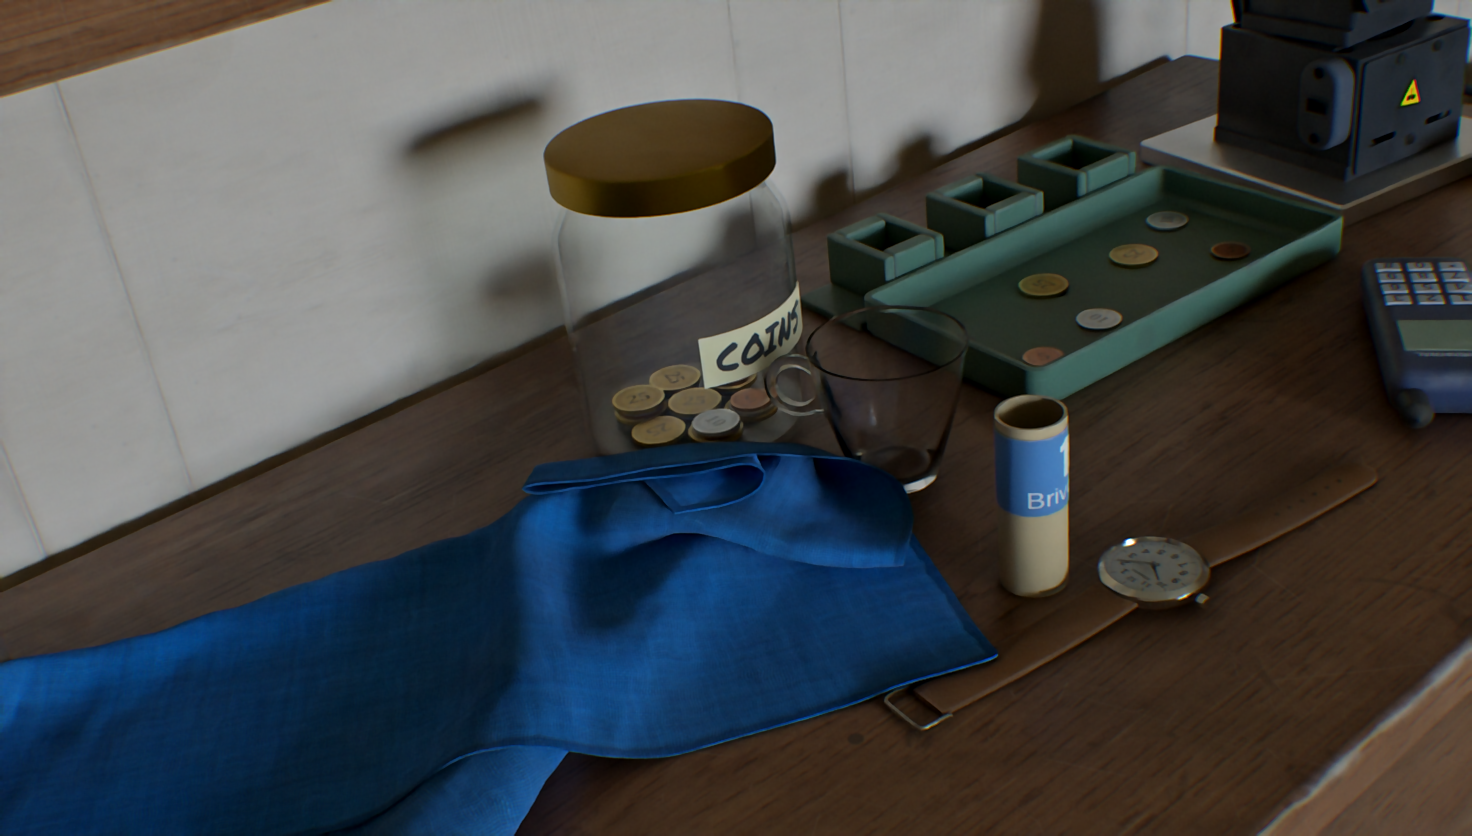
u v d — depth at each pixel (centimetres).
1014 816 48.7
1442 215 82.0
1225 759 49.7
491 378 78.9
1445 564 56.9
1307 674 52.7
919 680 54.8
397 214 75.4
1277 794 48.2
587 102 80.4
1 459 67.0
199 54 66.8
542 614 57.1
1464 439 63.7
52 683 59.4
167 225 68.3
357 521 68.5
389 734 55.2
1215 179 84.1
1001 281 80.6
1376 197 82.2
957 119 98.8
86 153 65.1
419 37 73.1
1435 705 52.3
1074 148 88.8
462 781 50.1
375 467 72.5
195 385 71.6
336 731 55.8
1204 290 73.3
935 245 79.3
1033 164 86.3
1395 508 60.2
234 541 68.3
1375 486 61.6
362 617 61.7
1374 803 54.9
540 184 80.1
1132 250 81.4
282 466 73.6
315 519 69.1
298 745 55.4
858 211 91.8
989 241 80.8
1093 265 80.9
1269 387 69.1
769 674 55.9
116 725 57.7
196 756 55.6
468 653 58.3
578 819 50.9
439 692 56.8
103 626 63.8
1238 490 62.5
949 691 53.7
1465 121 89.1
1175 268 79.5
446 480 70.7
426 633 60.2
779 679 55.6
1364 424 65.6
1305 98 83.0
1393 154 84.7
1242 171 86.7
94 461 69.6
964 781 50.3
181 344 70.5
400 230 75.8
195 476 73.0
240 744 55.9
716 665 56.6
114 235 67.0
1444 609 54.8
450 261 78.2
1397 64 82.0
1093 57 105.5
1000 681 53.9
